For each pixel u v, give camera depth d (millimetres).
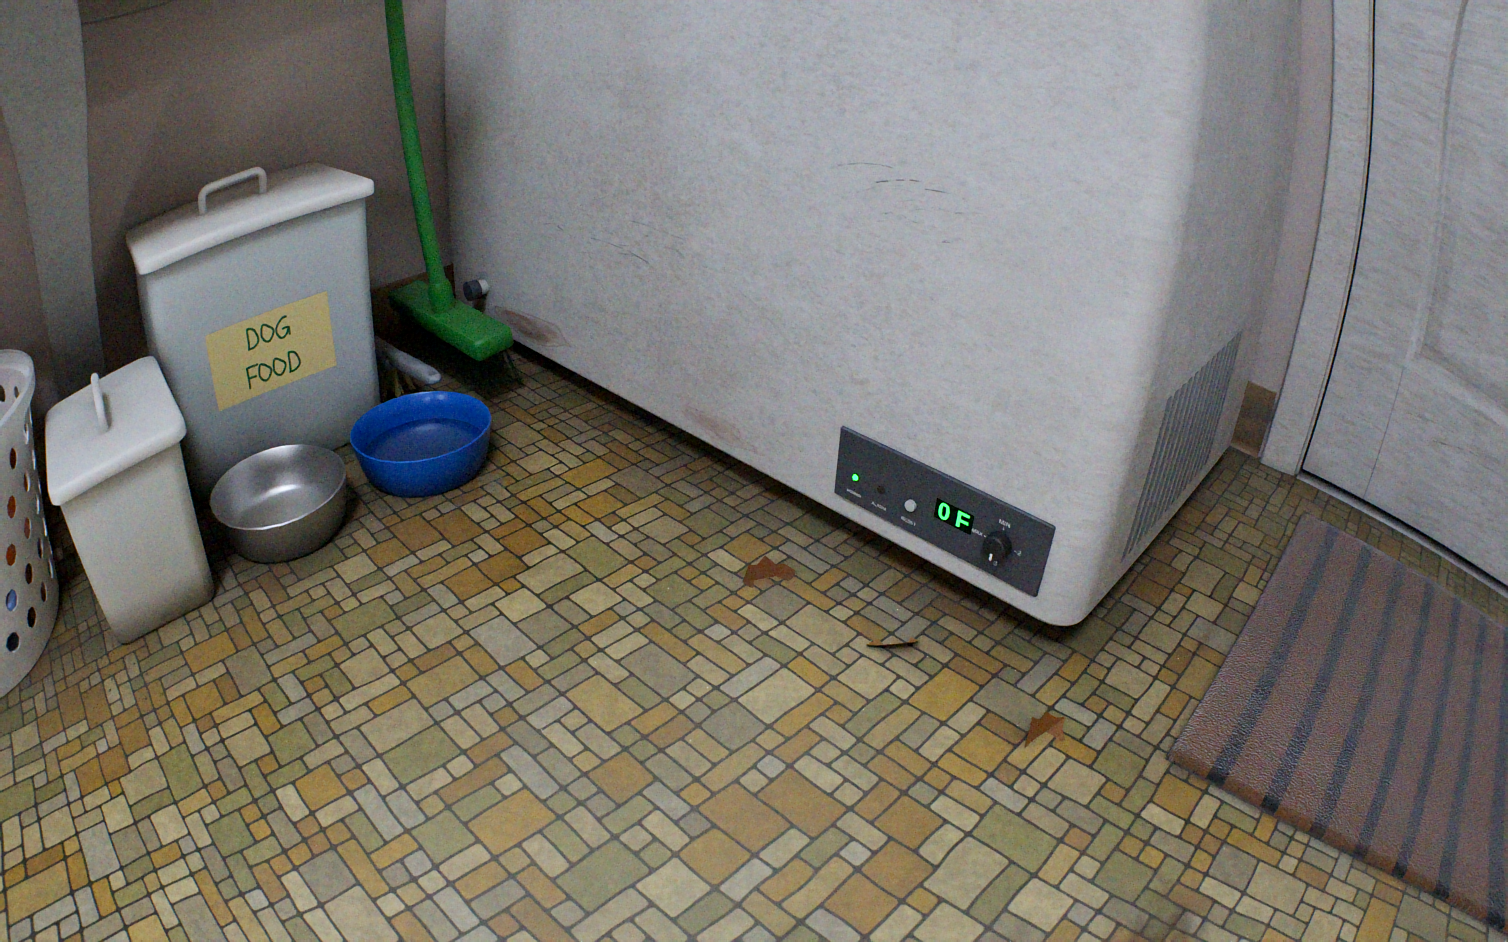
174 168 886
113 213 827
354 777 613
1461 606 809
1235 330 839
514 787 627
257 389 902
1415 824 541
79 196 620
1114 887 560
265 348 890
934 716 714
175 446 674
